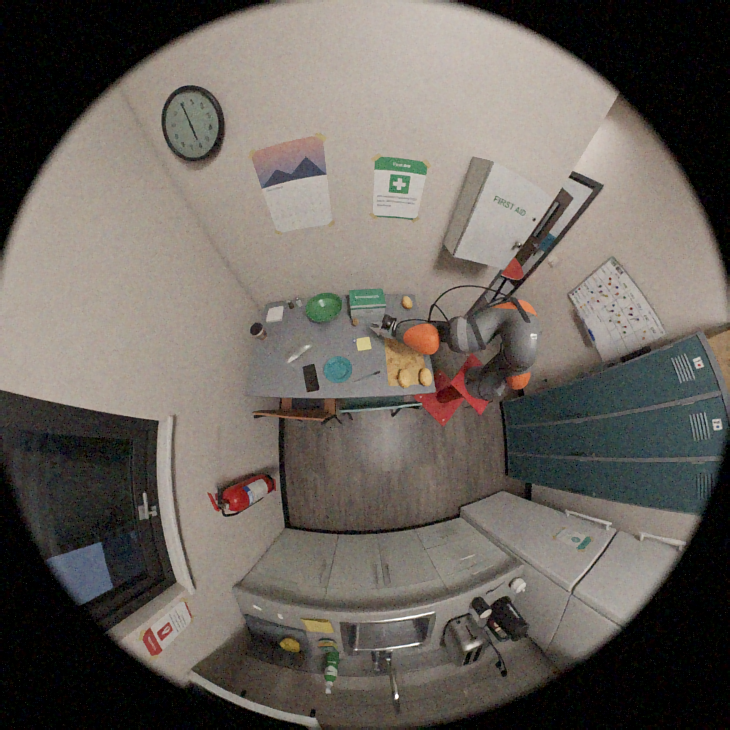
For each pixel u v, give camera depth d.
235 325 0.830
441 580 0.357
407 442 1.379
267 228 0.542
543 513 0.460
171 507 0.211
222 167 0.214
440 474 1.243
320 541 0.830
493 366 0.742
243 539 0.477
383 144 0.253
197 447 0.460
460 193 0.391
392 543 0.802
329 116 0.151
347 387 0.831
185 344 0.465
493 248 0.505
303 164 0.305
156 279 0.274
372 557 0.656
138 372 0.242
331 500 1.169
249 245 0.601
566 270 0.664
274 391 0.820
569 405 0.600
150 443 0.264
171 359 0.391
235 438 0.747
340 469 1.291
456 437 1.373
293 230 0.585
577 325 0.681
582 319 0.605
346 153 0.286
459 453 1.309
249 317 0.977
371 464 1.309
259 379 0.844
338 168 0.341
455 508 1.081
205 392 0.578
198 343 0.544
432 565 0.494
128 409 0.189
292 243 0.654
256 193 0.368
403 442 1.381
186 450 0.395
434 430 1.411
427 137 0.207
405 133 0.206
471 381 0.920
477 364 1.018
